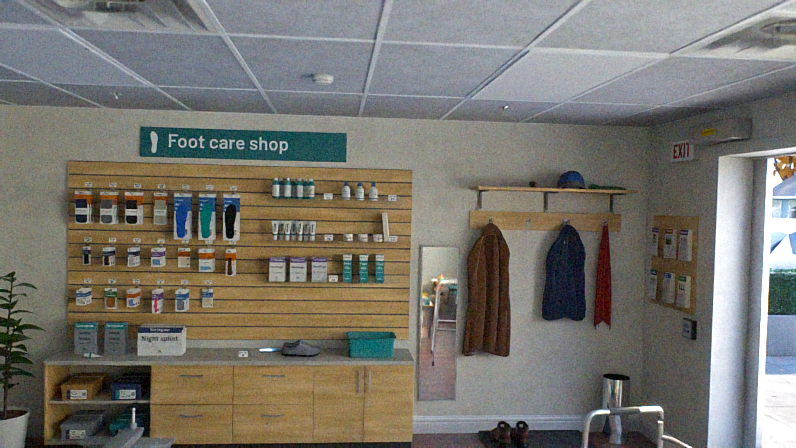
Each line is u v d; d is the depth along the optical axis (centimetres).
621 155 496.3
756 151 369.0
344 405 443.5
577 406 500.2
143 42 265.0
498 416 494.0
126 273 464.3
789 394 616.4
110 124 461.6
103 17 217.3
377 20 225.9
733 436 412.8
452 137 484.0
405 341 486.3
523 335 494.3
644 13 211.2
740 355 411.3
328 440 443.4
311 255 475.7
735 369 411.3
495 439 470.6
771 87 329.6
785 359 764.6
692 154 429.7
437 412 490.4
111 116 461.4
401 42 253.9
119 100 422.2
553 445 467.9
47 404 428.1
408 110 437.2
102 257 463.7
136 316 466.0
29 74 335.3
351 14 219.4
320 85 352.4
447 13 215.9
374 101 402.5
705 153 422.3
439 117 468.2
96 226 461.3
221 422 436.4
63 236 461.4
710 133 394.7
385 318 482.3
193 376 430.0
